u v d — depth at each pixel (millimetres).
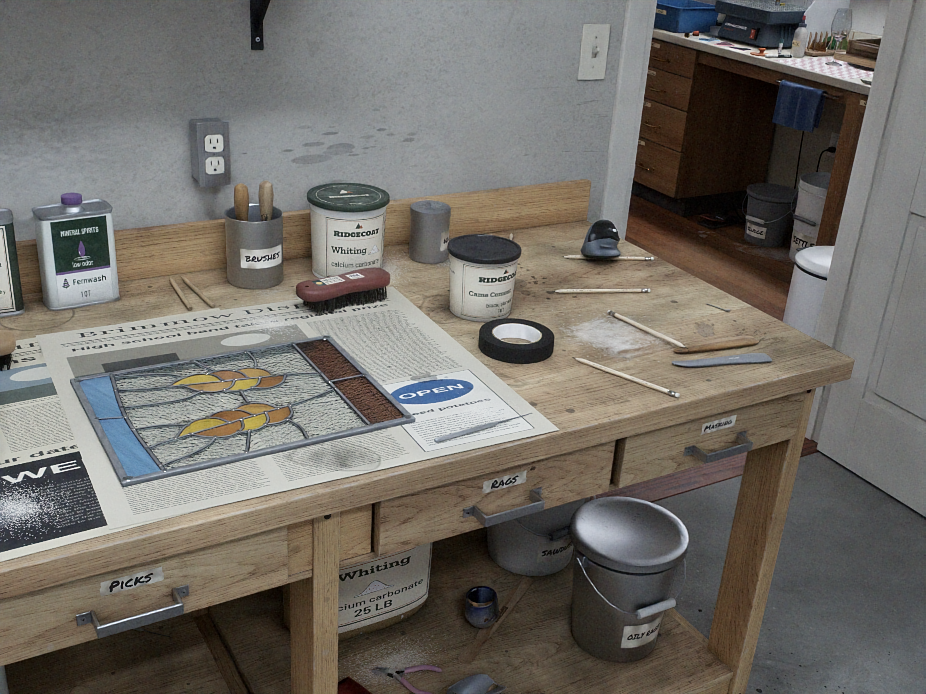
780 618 2482
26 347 1601
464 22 2030
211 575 1299
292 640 1535
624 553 1961
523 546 2254
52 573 1156
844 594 2581
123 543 1186
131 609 1259
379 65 1976
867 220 2956
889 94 2813
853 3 4823
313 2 1864
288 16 1851
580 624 2073
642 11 2214
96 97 1743
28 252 1755
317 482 1315
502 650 2073
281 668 1989
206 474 1315
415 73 2021
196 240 1897
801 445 1849
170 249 1879
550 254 2126
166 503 1253
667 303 1929
